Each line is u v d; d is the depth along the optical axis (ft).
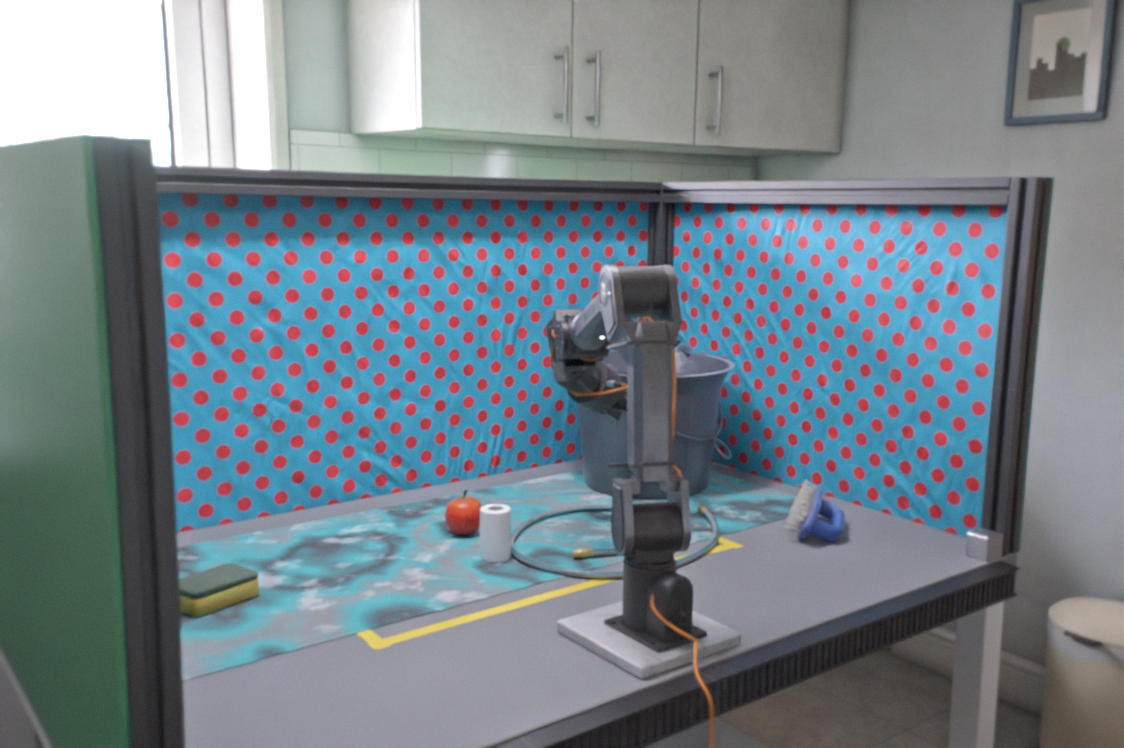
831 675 9.371
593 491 6.086
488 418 6.347
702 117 8.672
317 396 5.632
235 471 5.412
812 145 9.583
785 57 9.190
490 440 6.380
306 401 5.597
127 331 2.429
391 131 7.481
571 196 6.339
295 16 7.518
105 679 2.641
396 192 5.609
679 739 5.990
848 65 9.714
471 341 6.191
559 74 7.708
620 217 6.770
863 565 4.932
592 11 7.816
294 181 5.284
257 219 5.296
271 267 5.375
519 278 6.342
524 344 6.436
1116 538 8.169
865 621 4.300
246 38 7.616
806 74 9.392
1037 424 8.577
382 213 5.716
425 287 5.947
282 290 5.428
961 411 5.335
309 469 5.665
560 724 3.418
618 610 4.215
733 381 6.601
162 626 2.579
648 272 4.005
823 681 9.251
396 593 4.484
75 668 2.927
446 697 3.571
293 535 5.235
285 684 3.659
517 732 3.345
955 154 8.935
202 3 7.745
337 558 4.909
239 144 7.938
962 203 5.086
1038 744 8.128
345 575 4.691
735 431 6.628
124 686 2.545
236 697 3.566
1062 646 7.665
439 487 6.140
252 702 3.531
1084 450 8.296
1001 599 4.928
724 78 8.765
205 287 5.185
